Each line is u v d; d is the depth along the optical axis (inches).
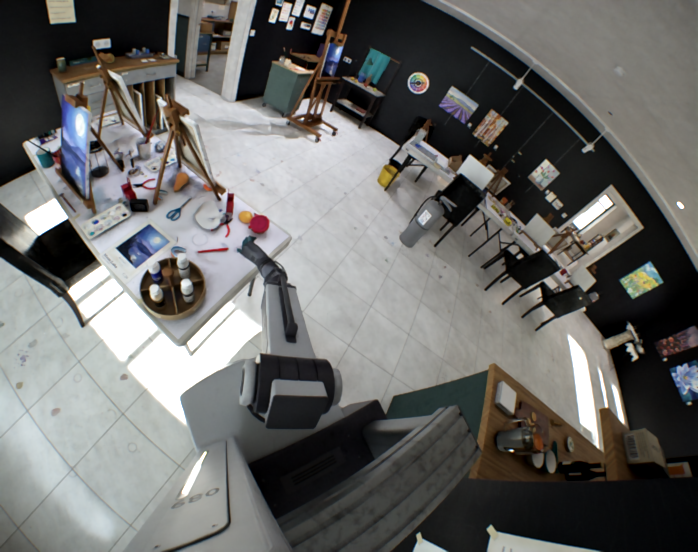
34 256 28.51
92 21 45.85
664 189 70.80
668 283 110.44
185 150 42.46
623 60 34.38
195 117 112.85
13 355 33.85
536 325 120.51
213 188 44.87
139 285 30.42
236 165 100.63
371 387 66.68
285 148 122.10
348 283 85.80
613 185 112.08
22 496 21.13
